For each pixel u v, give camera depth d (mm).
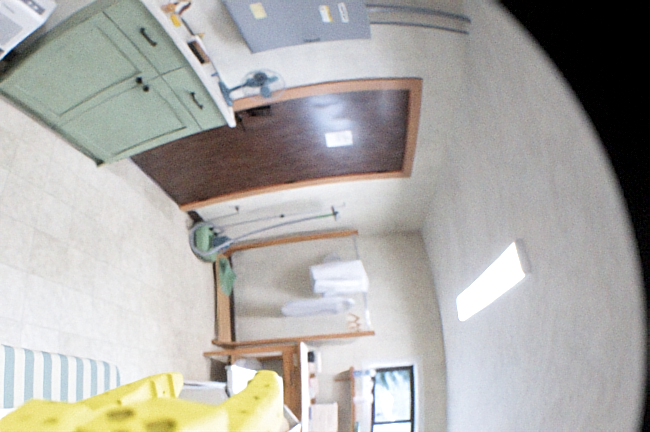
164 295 2465
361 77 1122
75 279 1638
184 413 59
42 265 1437
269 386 100
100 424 57
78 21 760
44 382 363
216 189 2542
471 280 1652
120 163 2034
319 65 1130
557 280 598
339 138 1710
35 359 354
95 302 1772
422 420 2502
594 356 355
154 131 1491
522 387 994
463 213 1531
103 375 460
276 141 1869
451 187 1600
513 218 882
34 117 1321
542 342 785
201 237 2937
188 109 1312
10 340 1262
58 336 1515
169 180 2426
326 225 2980
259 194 2547
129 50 924
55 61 934
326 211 2715
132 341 2061
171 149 2036
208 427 58
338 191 2358
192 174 2341
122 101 1243
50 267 1483
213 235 3115
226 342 3275
